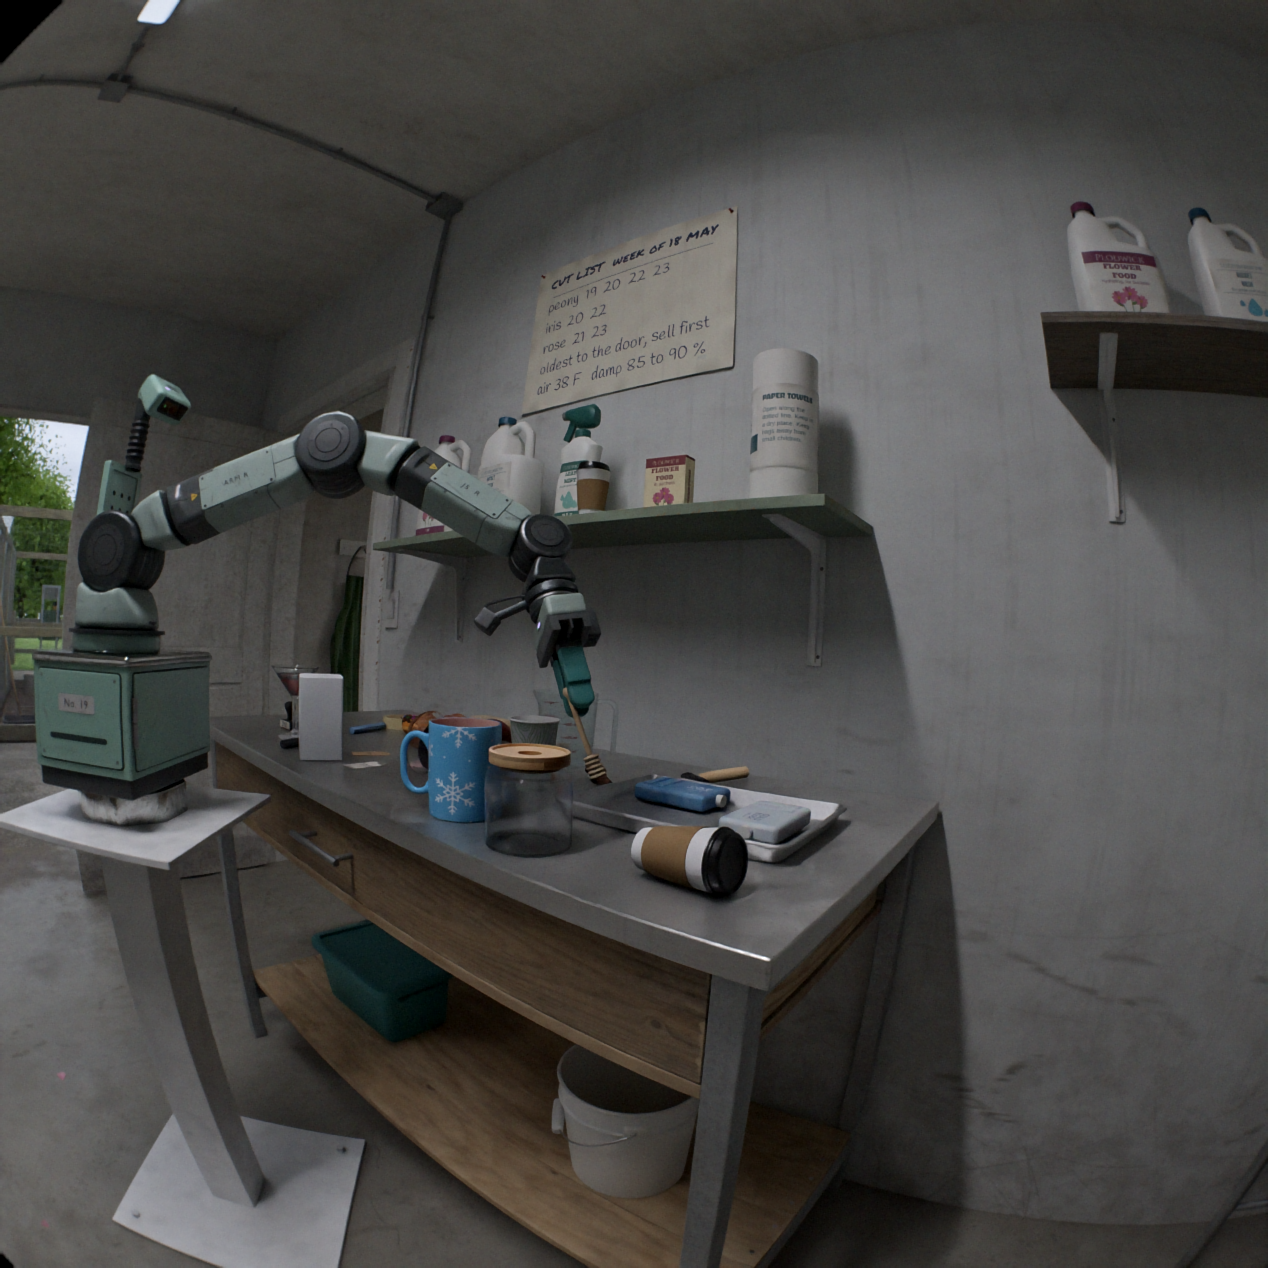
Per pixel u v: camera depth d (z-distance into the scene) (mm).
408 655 1848
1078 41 702
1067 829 881
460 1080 1111
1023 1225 778
